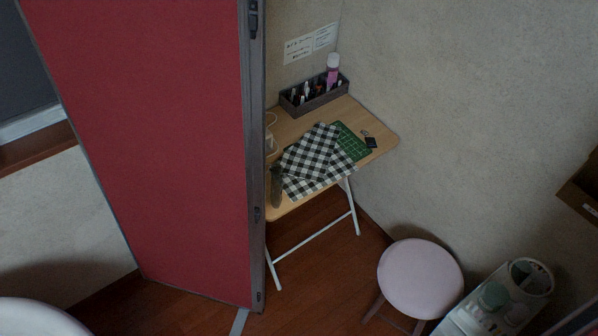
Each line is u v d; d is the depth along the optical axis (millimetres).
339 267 2265
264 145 1200
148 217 1652
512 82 1355
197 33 944
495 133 1493
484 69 1415
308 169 1746
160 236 1746
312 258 2289
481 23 1349
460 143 1642
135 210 1639
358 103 2004
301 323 2076
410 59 1654
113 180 1517
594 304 699
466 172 1684
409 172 1963
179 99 1116
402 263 1795
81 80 1166
